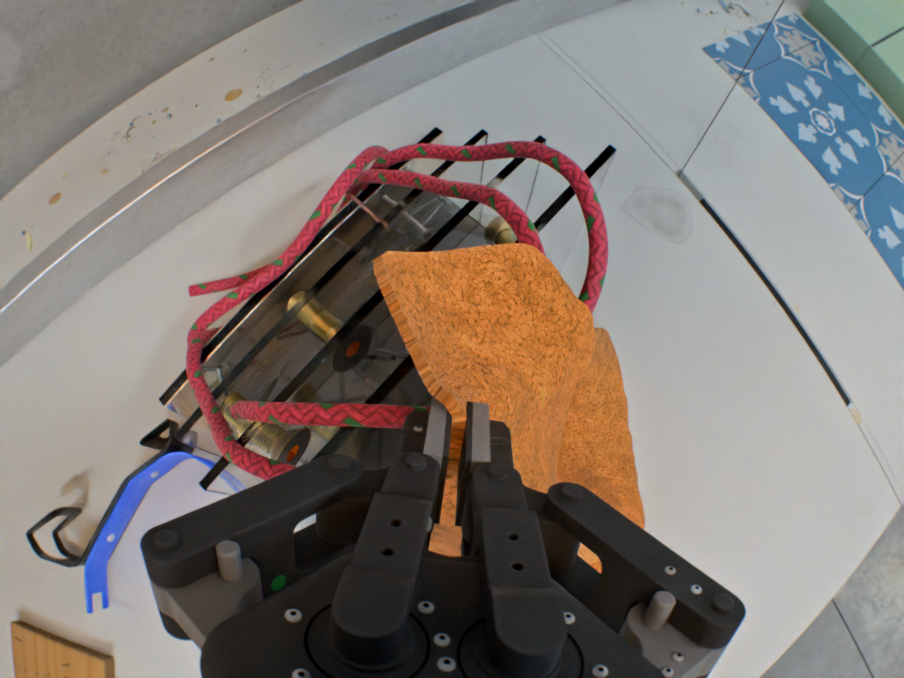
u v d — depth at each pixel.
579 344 0.243
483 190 0.273
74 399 0.400
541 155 0.273
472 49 0.493
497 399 0.193
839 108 0.534
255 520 0.112
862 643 1.139
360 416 0.222
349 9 0.532
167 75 0.502
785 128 0.512
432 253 0.211
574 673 0.086
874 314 0.454
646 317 0.441
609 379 0.389
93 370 0.408
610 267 0.452
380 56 0.433
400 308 0.183
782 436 0.416
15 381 0.401
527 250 0.230
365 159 0.343
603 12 0.547
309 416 0.224
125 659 0.341
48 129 0.460
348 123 0.484
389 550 0.105
